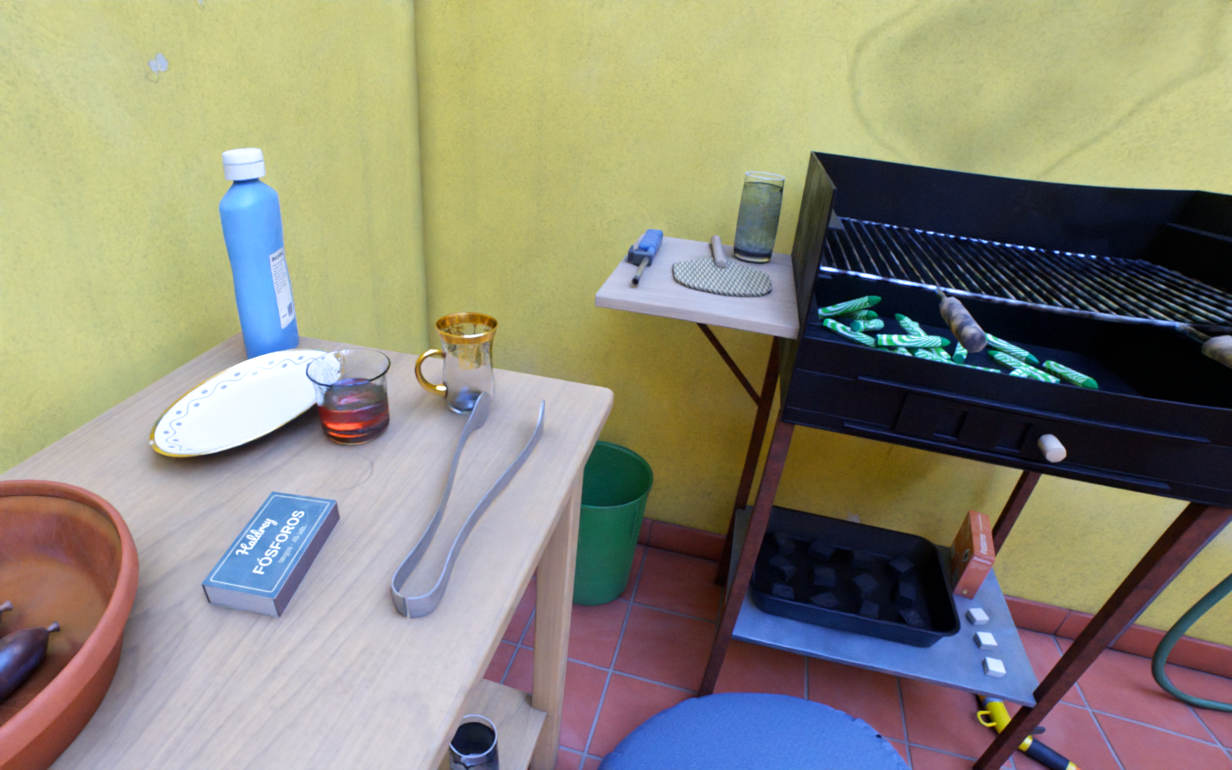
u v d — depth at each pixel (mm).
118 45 599
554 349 1395
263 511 478
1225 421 631
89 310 639
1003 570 1291
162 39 644
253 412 628
